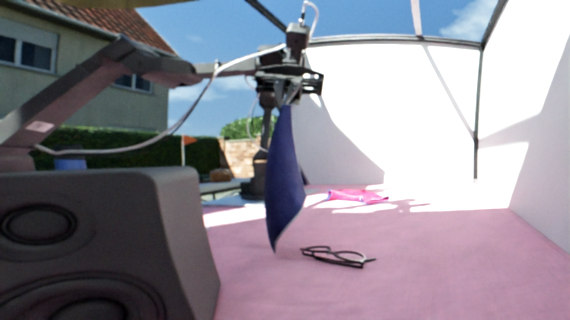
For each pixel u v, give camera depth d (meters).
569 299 0.244
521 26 0.609
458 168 1.290
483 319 0.200
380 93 1.041
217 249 0.136
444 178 1.258
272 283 0.143
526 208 0.564
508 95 0.715
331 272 0.218
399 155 1.131
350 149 0.996
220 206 0.280
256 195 0.429
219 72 0.139
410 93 1.120
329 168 0.943
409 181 1.169
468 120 1.288
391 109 1.082
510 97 0.694
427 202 0.727
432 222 0.512
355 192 0.724
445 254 0.346
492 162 0.930
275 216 0.190
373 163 1.066
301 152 0.845
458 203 0.744
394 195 0.806
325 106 0.893
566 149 0.384
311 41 0.755
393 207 0.618
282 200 0.203
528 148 0.547
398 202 0.691
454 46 1.193
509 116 0.700
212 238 0.150
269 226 0.184
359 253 0.277
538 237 0.459
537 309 0.224
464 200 0.800
